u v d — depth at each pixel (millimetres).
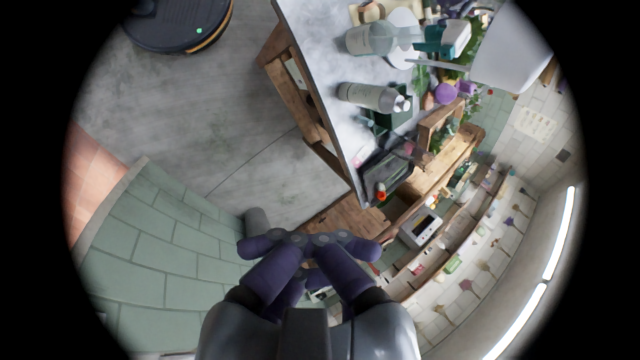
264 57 555
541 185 1138
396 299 1539
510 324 452
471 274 1291
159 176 755
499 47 95
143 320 226
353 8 202
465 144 1823
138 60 355
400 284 1640
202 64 607
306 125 1047
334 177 1890
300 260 98
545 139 870
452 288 1314
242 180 1274
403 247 1931
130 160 612
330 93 324
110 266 226
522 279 700
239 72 761
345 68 297
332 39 240
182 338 308
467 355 545
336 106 354
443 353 789
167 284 436
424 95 475
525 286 599
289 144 1307
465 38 97
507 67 107
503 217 1431
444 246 1681
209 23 370
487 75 149
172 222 695
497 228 1409
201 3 286
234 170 1176
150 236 496
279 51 381
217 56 626
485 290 1077
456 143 1905
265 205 1598
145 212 533
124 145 539
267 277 71
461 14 166
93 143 363
